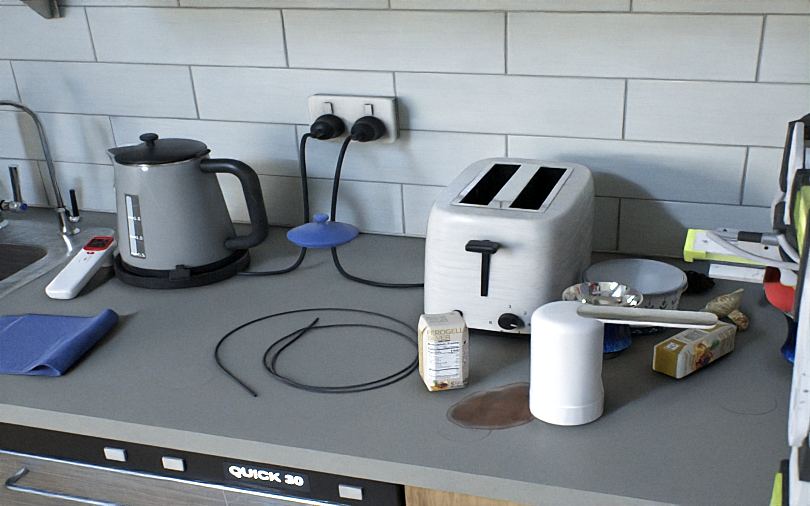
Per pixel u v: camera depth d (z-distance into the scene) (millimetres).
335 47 1432
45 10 1517
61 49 1573
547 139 1408
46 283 1437
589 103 1362
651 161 1379
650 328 1216
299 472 1073
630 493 929
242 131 1552
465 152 1457
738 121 1315
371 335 1247
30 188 1743
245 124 1544
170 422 1075
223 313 1322
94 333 1245
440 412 1073
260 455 1043
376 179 1525
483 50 1368
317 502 1092
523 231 1140
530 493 958
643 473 958
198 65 1517
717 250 745
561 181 1259
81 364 1205
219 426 1064
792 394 407
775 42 1250
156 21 1496
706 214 1395
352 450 1012
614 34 1304
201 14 1468
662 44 1292
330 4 1400
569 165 1322
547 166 1316
